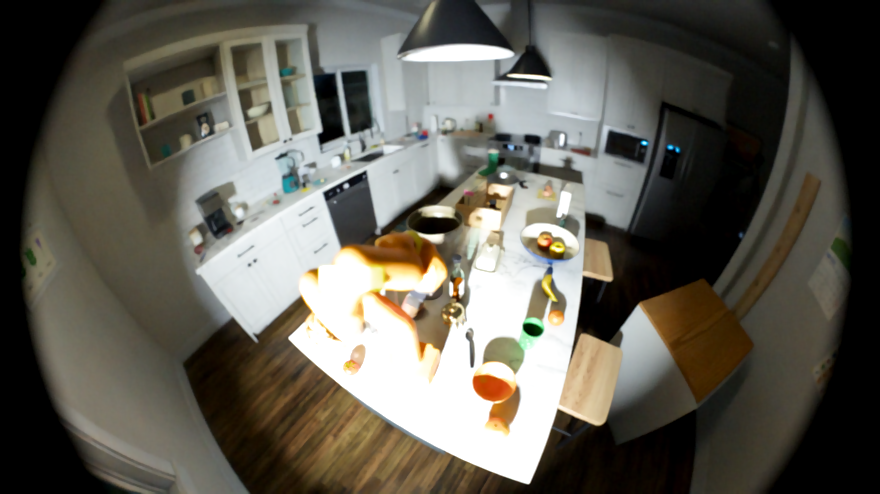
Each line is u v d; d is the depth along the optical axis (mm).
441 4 342
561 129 3041
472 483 924
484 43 351
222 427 1023
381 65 2786
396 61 2688
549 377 639
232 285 1459
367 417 1285
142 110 650
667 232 2233
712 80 1093
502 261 1103
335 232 2342
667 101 1619
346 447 1105
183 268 1406
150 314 1098
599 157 2494
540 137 3088
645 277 2051
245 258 1526
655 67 1491
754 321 611
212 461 695
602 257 1456
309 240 2082
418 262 489
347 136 2929
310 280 416
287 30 1314
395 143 3228
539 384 626
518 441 494
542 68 1050
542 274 1014
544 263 1023
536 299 904
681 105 1529
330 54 2079
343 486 889
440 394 635
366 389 650
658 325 819
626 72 1738
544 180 1885
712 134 1331
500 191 1518
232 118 1324
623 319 1700
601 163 2519
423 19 365
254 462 887
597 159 2523
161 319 1203
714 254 2087
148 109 694
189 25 710
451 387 652
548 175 3016
